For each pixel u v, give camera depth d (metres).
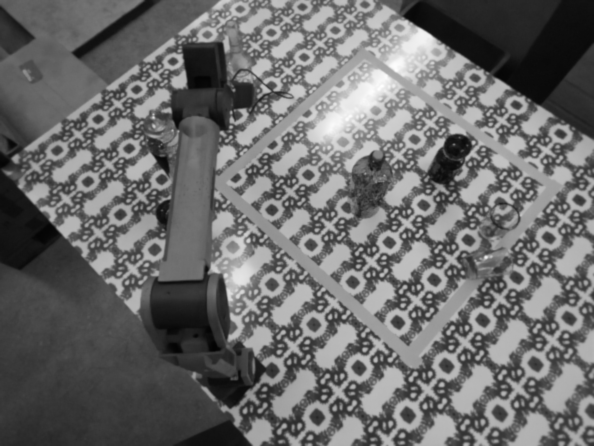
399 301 0.879
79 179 0.993
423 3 1.529
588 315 0.863
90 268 1.853
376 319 0.867
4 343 1.749
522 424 0.795
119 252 0.928
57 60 1.823
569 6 1.003
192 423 1.629
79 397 1.670
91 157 1.014
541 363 0.832
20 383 1.693
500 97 1.051
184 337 0.518
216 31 1.143
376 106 1.049
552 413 0.801
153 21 2.341
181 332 0.515
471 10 1.479
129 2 2.309
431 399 0.813
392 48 1.111
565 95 1.089
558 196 0.955
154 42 2.290
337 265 0.909
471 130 1.019
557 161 0.986
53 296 1.813
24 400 1.671
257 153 1.009
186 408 1.648
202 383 0.688
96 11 2.291
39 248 1.853
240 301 0.885
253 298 0.887
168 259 0.474
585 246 0.913
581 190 0.959
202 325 0.466
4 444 1.619
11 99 1.756
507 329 0.856
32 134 1.695
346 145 1.012
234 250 0.925
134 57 2.257
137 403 1.658
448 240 0.924
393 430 0.795
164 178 0.990
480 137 1.012
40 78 1.789
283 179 0.984
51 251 1.884
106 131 1.038
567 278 0.890
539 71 1.173
